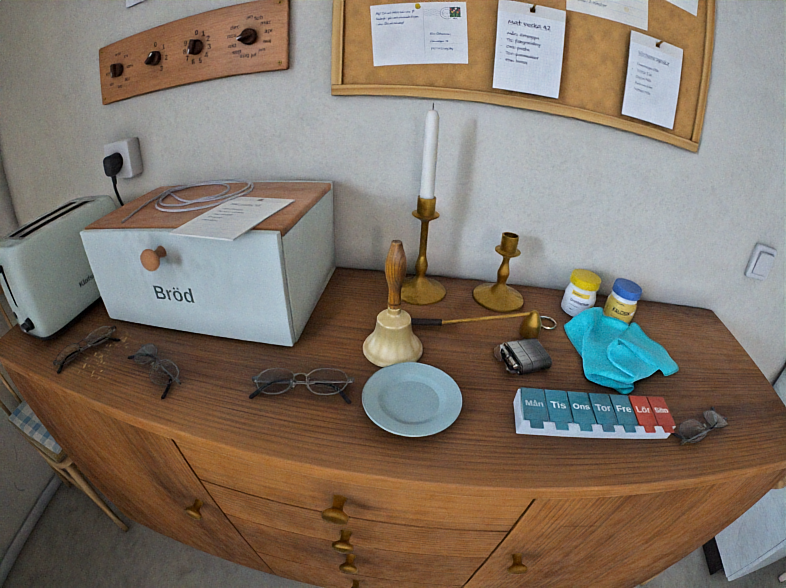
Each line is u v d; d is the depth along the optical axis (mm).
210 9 454
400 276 428
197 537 667
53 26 432
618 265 629
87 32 457
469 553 457
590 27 405
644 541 424
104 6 427
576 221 599
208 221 419
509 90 489
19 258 364
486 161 568
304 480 376
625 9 371
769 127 400
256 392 412
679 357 490
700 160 484
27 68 486
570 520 375
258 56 492
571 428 365
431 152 495
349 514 414
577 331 540
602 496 321
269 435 367
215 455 383
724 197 506
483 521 386
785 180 441
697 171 496
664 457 333
